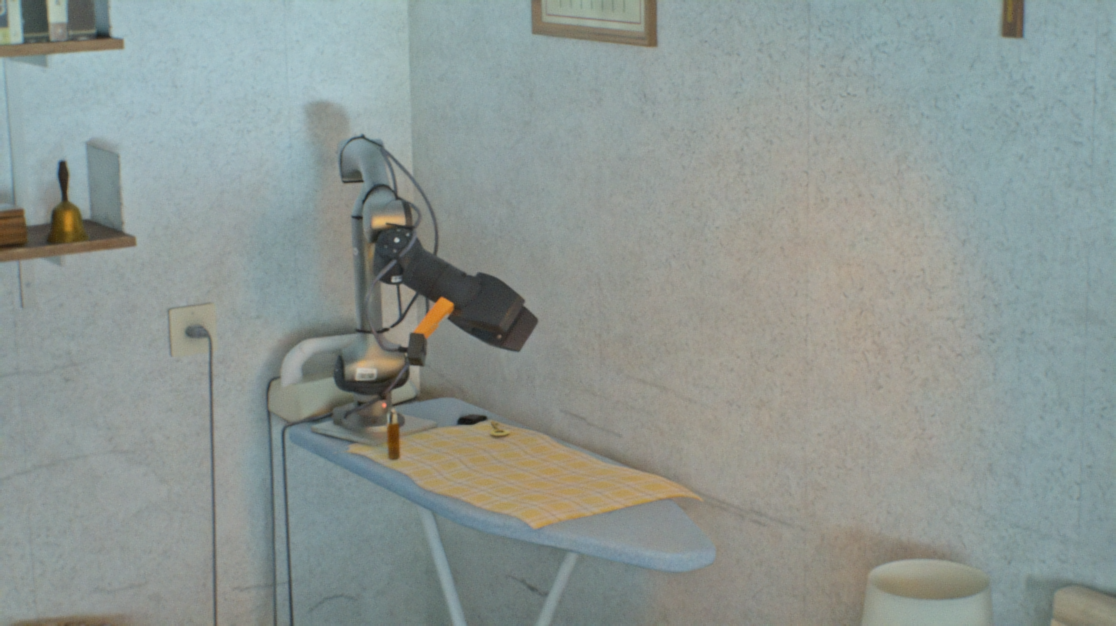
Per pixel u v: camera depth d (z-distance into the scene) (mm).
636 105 3309
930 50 2738
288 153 3796
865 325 2918
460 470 3349
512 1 3574
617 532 3032
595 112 3408
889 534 2933
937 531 2849
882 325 2888
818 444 3039
